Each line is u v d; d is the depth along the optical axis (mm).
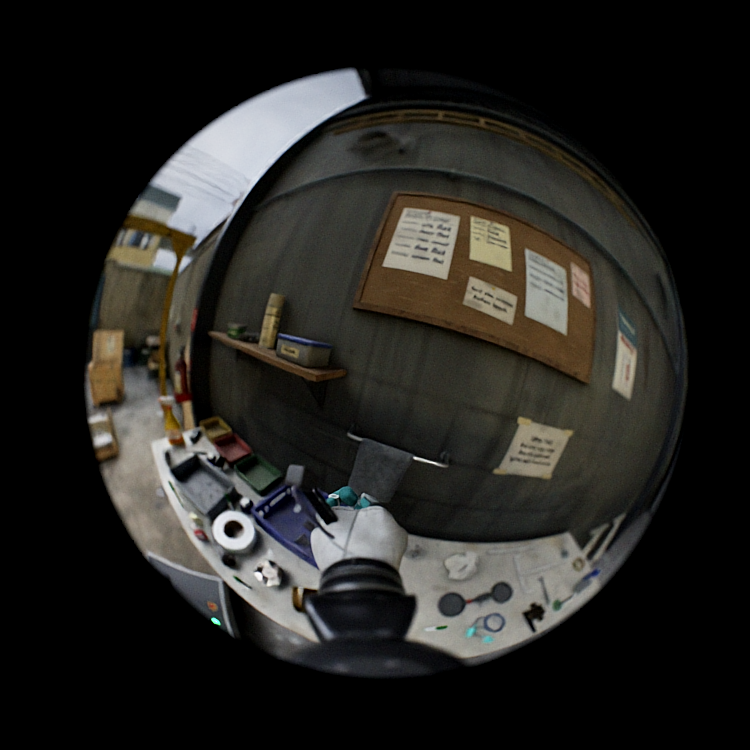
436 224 415
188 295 1000
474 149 298
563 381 372
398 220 441
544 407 397
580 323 322
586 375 328
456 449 475
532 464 410
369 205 469
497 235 371
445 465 419
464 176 341
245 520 295
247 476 515
